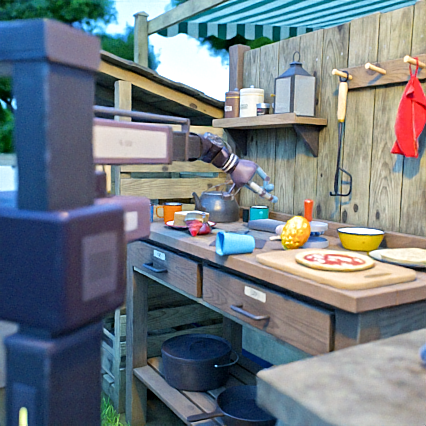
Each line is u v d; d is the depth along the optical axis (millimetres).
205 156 1489
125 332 2240
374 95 1673
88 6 18444
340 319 1112
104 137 1030
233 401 1866
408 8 1555
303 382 824
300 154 1983
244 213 2148
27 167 693
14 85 690
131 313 2119
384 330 1130
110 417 2240
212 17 3747
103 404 2341
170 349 2039
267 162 2160
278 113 1871
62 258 679
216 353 2008
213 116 2400
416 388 816
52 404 703
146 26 3767
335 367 885
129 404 2172
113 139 1055
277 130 2096
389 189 1634
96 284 738
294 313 1221
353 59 1741
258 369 2161
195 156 1390
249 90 2055
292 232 1487
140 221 1023
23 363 706
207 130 2362
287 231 1495
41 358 692
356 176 1748
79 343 746
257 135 2215
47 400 696
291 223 1500
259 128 2182
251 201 2268
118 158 1075
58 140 694
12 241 709
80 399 757
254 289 1355
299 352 1239
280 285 1243
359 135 1730
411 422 712
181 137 1305
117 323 2253
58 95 689
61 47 678
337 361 911
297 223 1493
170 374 1967
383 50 1636
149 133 1165
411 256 1342
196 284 1620
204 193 2181
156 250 1861
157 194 2257
